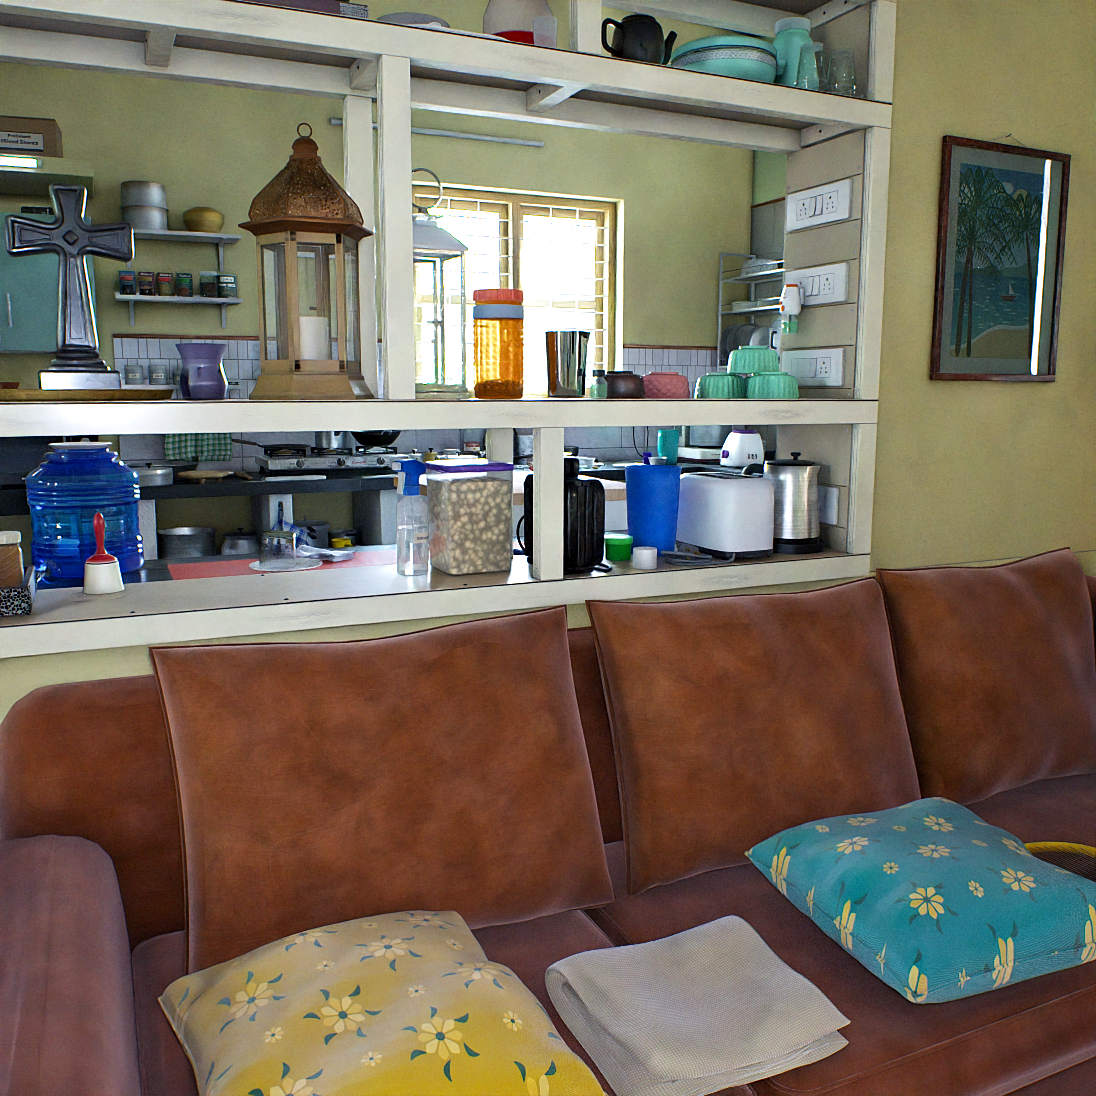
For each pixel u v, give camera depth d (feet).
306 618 5.849
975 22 7.445
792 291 7.717
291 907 4.374
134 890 4.886
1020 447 8.287
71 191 5.428
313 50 5.493
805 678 5.701
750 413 6.944
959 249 7.667
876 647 6.029
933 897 4.332
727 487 7.162
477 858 4.727
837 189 7.353
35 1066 3.072
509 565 6.781
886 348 7.534
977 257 7.756
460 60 5.745
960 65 7.443
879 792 5.737
